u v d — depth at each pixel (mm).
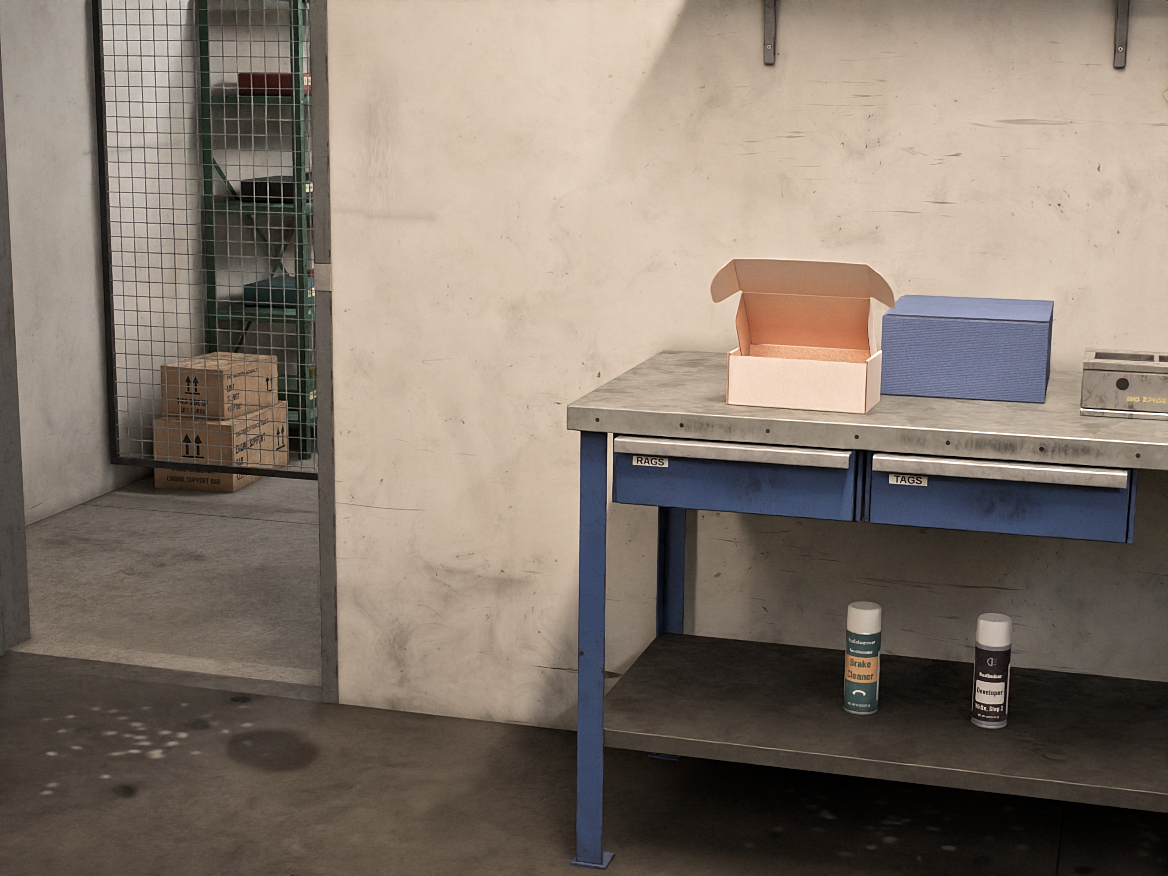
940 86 3641
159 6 6500
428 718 4200
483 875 3386
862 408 3176
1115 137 3564
